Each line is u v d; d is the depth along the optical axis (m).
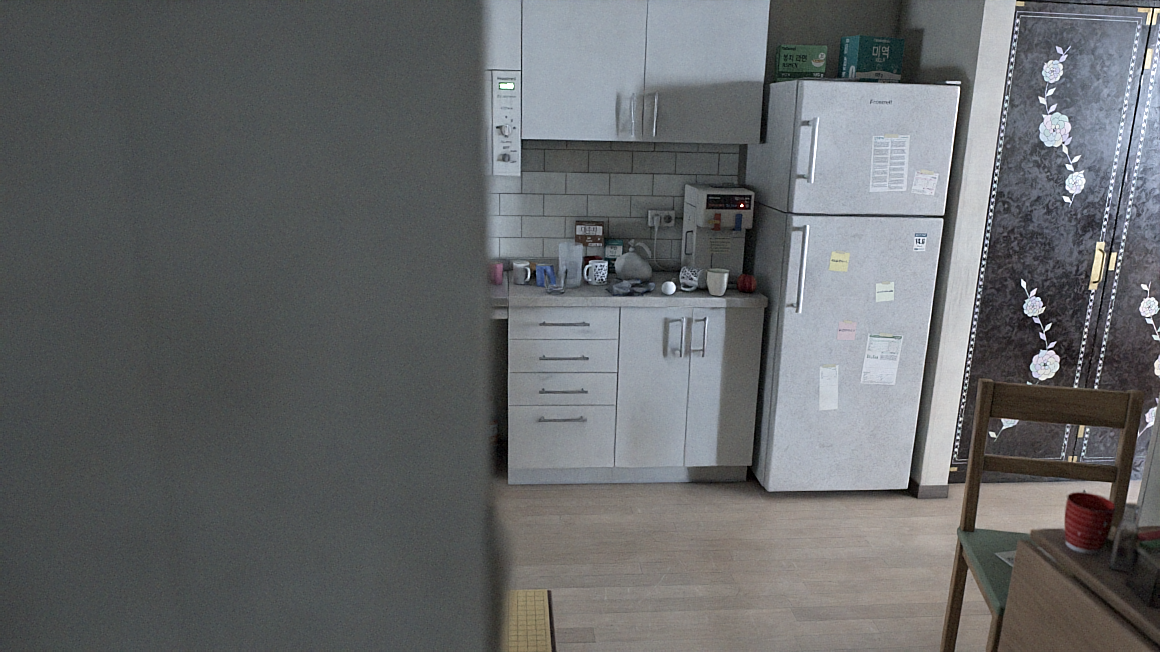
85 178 0.450
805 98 3.017
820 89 3.013
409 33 0.445
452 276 0.480
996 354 3.426
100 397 0.482
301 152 0.456
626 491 3.480
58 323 0.469
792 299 3.207
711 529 3.172
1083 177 3.263
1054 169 3.245
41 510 0.496
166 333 0.475
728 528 3.182
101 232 0.458
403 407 0.498
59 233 0.456
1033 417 2.201
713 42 3.302
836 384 3.312
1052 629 1.583
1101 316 3.422
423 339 0.488
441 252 0.476
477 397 0.500
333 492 0.508
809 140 3.057
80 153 0.447
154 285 0.468
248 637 0.529
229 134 0.451
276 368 0.486
